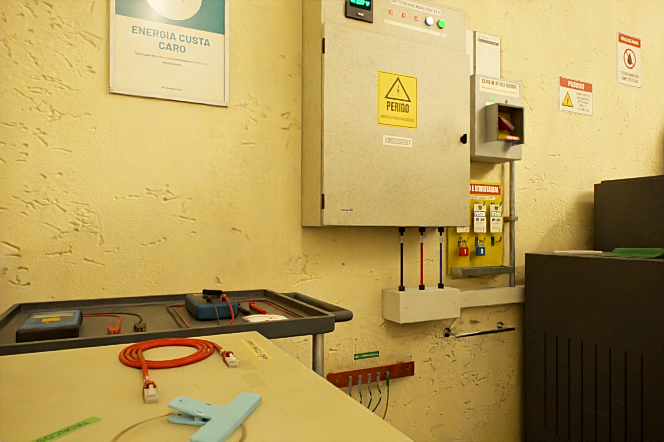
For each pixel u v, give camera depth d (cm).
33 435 35.8
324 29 132.6
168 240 129.2
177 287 130.2
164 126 129.0
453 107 153.6
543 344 174.8
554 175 200.2
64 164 118.1
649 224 183.0
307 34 143.3
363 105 138.1
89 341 70.8
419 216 147.0
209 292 102.3
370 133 139.1
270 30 143.0
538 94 196.1
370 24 141.7
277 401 43.1
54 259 116.9
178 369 52.7
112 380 48.8
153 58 127.2
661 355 137.7
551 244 199.0
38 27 115.8
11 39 113.3
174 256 129.9
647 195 183.8
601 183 200.9
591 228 211.0
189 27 131.6
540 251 195.9
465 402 176.9
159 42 127.9
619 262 149.2
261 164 141.4
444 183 151.6
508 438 186.8
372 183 139.3
